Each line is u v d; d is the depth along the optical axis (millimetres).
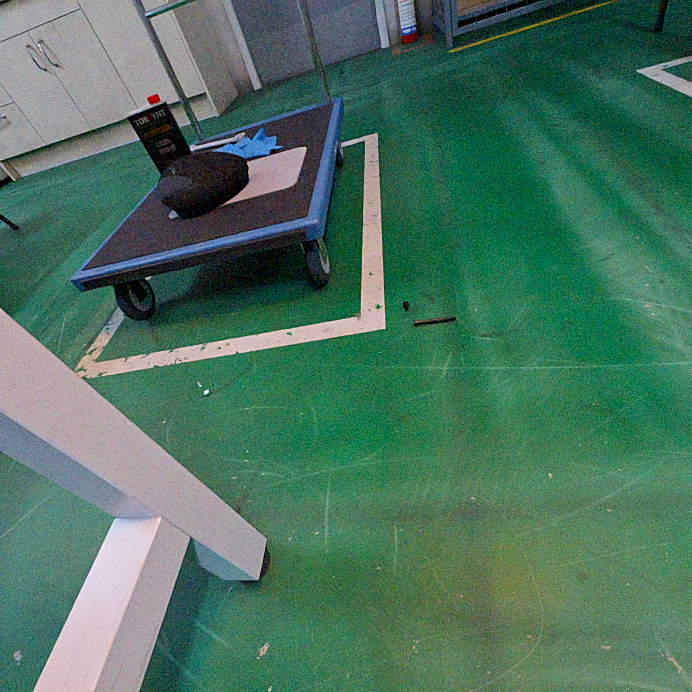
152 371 866
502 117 1337
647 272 683
